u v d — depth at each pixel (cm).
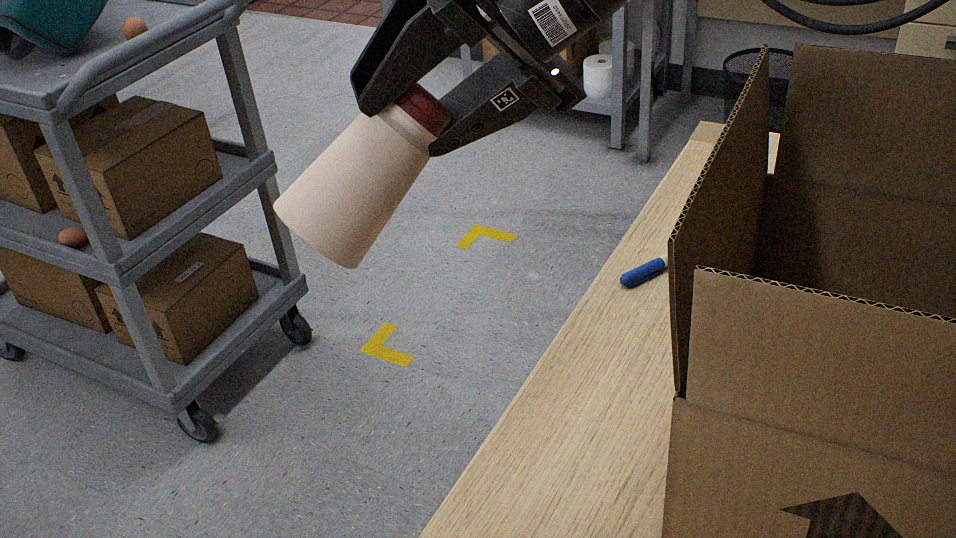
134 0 177.8
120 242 167.6
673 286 44.2
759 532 51.8
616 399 70.6
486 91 50.3
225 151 194.1
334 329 219.9
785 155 64.8
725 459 49.4
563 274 230.4
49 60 154.9
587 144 285.1
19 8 144.6
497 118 51.6
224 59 172.9
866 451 44.4
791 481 48.1
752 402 45.7
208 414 187.7
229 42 169.7
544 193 263.2
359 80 48.7
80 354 194.5
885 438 43.2
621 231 244.0
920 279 65.6
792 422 45.4
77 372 193.7
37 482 186.7
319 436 190.9
